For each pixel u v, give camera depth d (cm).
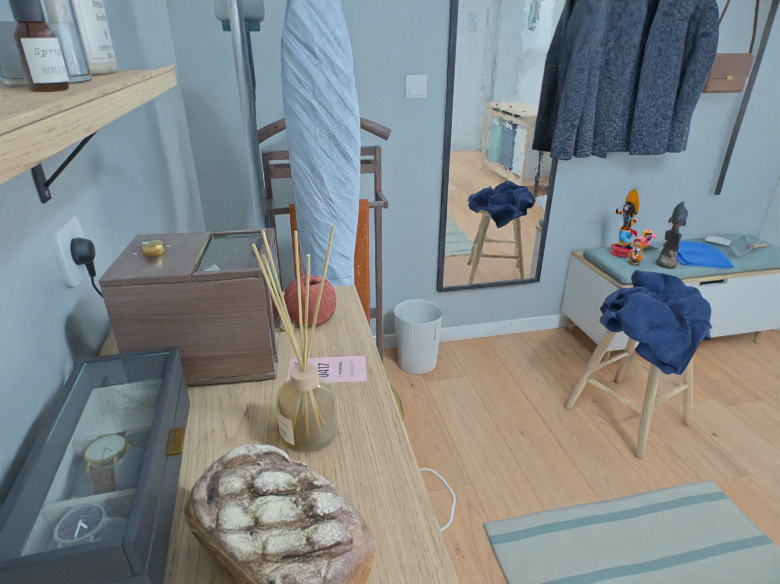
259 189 107.7
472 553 142.4
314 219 93.7
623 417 192.9
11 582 35.9
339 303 88.1
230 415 62.3
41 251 63.0
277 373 70.0
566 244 231.9
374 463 55.3
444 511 154.9
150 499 42.2
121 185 97.0
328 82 84.1
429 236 215.1
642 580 134.8
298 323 80.9
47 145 29.9
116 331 61.7
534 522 150.3
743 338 242.8
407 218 209.2
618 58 186.3
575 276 232.0
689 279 205.8
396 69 182.3
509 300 239.2
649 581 134.5
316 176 90.3
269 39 169.4
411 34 178.1
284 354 74.1
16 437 53.6
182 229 150.0
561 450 177.6
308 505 38.3
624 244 221.4
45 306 62.7
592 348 235.1
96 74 60.2
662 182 228.1
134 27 117.9
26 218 60.2
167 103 146.2
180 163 156.7
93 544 36.9
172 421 53.2
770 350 233.6
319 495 39.0
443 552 45.8
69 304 69.4
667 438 182.8
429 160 200.1
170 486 49.3
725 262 207.4
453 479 166.1
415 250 216.7
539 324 248.2
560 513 153.1
